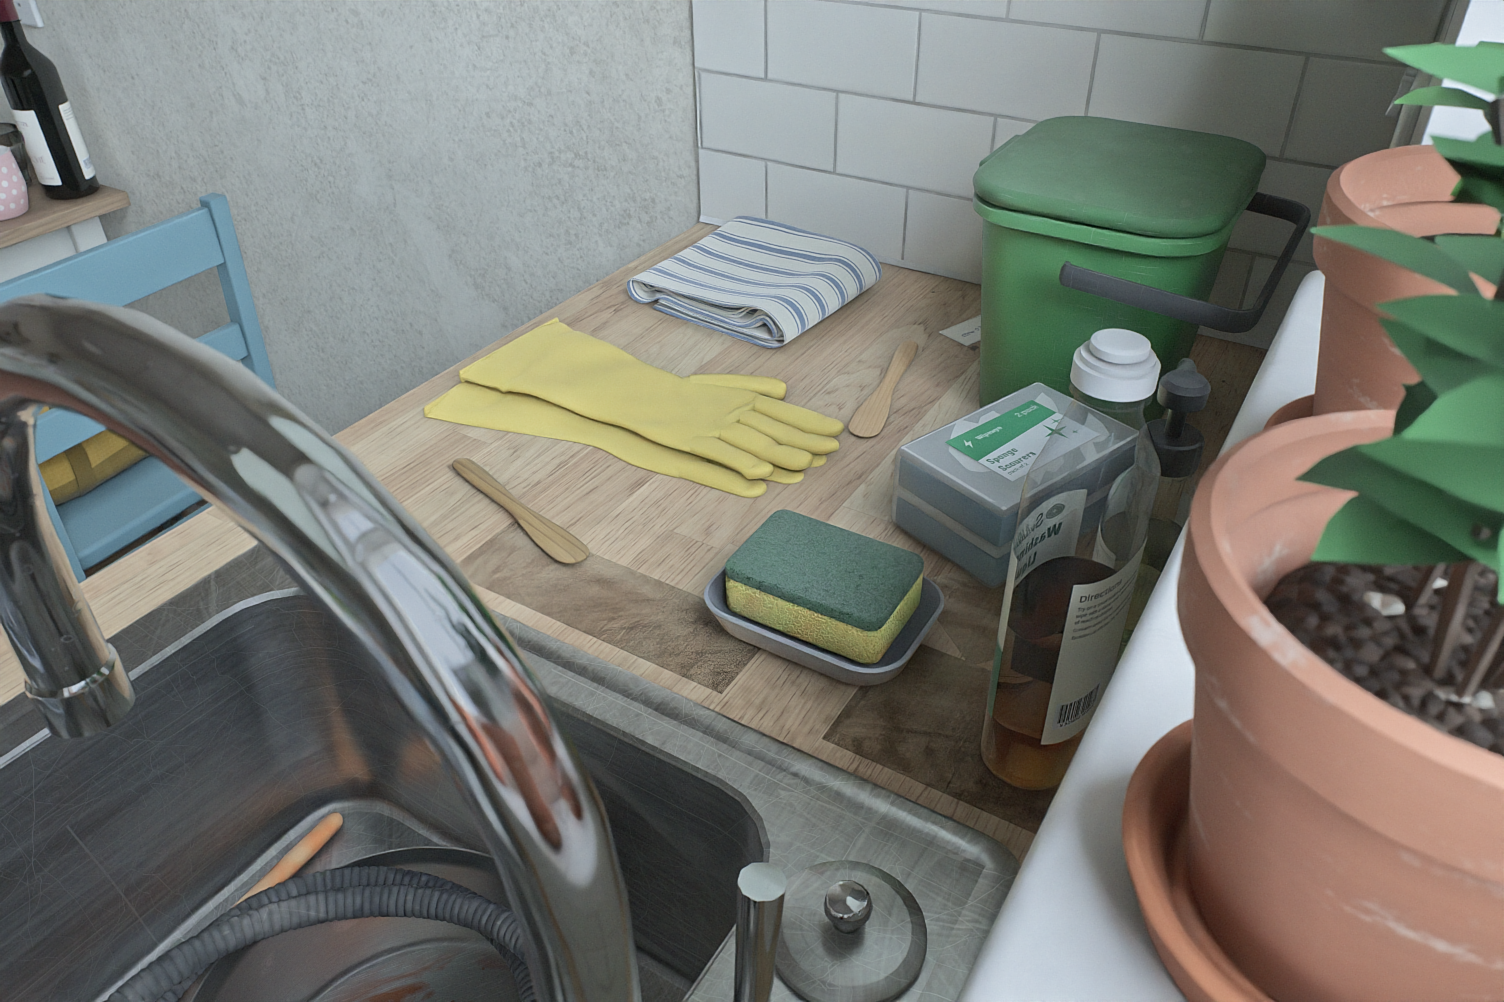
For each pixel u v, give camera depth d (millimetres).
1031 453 654
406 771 696
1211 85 813
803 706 570
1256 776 192
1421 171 353
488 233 1317
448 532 696
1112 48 837
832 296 921
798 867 487
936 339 907
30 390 211
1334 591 211
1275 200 778
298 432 193
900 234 1014
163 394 191
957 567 662
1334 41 759
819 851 494
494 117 1218
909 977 439
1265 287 659
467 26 1172
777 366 871
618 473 749
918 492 664
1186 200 662
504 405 813
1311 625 203
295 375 1712
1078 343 716
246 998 564
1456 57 180
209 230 1404
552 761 200
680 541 686
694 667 594
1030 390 717
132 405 194
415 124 1289
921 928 456
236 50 1393
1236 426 424
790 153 1032
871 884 471
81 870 593
